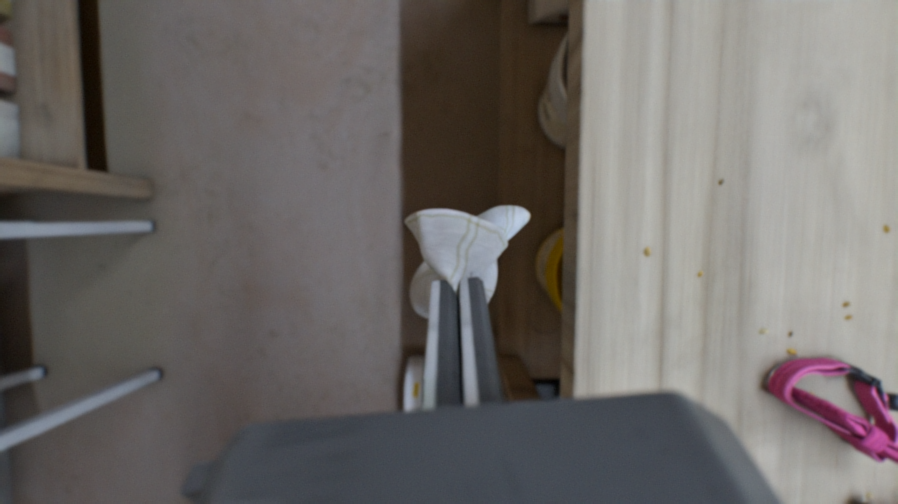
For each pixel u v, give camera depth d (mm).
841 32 241
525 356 910
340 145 1095
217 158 1112
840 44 242
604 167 252
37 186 816
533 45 864
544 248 836
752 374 257
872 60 241
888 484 258
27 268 1158
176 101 1107
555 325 903
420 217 149
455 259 129
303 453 66
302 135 1098
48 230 839
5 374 1182
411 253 1107
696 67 246
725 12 243
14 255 1157
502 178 886
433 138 1084
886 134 244
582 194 254
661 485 55
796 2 241
